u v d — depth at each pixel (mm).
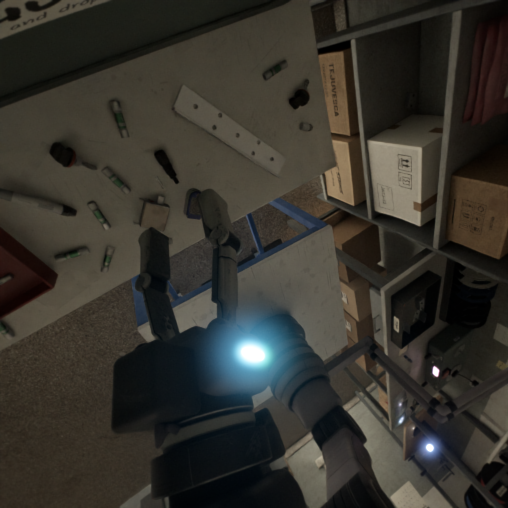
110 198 493
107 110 435
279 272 770
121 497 2368
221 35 461
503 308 1457
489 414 2049
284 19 493
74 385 1663
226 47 472
